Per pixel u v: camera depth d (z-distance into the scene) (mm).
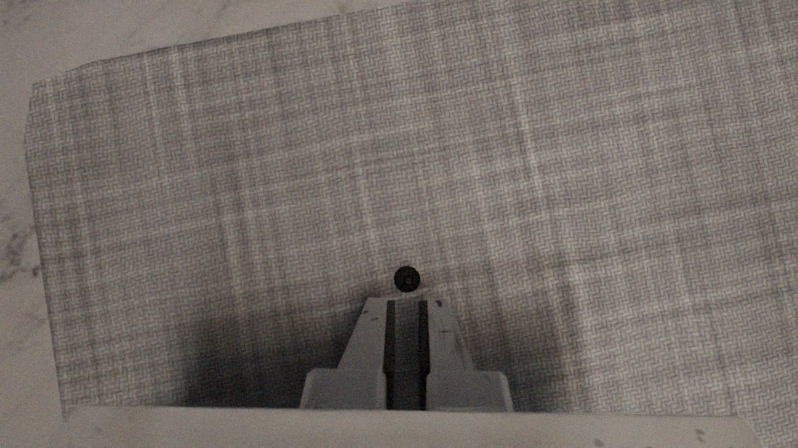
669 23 166
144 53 166
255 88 165
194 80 165
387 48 166
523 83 165
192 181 163
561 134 164
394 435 80
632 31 166
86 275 161
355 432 80
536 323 159
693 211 162
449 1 167
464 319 159
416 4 167
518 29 166
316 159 163
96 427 81
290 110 164
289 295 160
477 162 163
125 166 163
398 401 158
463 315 159
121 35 168
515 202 162
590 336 159
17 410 159
